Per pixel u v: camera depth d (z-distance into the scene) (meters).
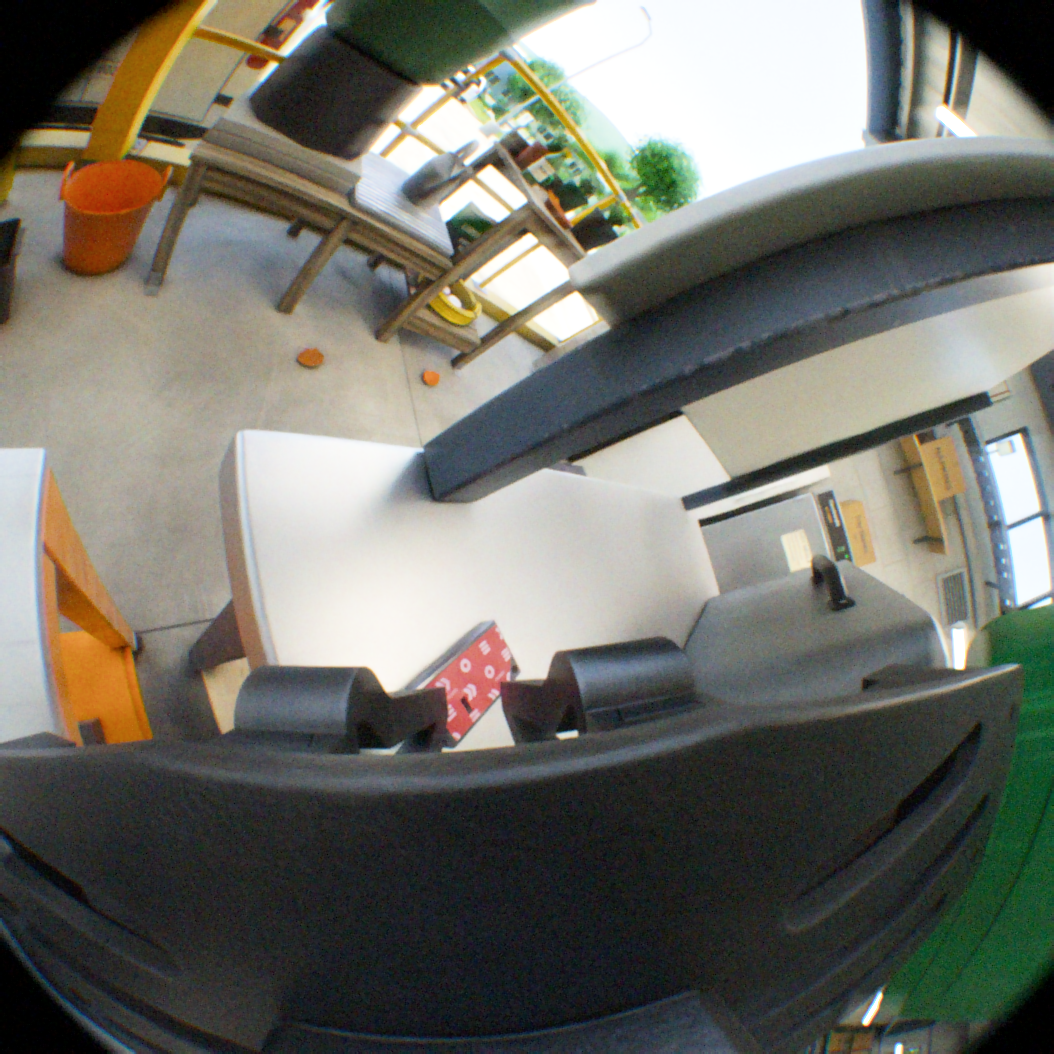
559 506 0.264
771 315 0.087
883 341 0.151
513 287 4.485
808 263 0.077
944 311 0.068
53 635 0.070
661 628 0.371
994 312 0.099
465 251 1.019
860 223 0.063
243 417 0.804
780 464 0.572
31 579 0.054
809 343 0.092
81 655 0.283
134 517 0.527
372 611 0.125
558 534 0.251
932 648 0.193
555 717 0.064
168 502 0.604
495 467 0.147
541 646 0.200
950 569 1.657
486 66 0.601
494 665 0.158
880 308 0.070
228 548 0.106
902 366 0.196
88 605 0.147
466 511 0.183
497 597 0.183
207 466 0.701
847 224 0.065
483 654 0.155
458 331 1.441
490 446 0.146
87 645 0.297
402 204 0.845
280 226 0.944
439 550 0.161
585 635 0.242
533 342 2.607
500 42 0.345
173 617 0.567
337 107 0.400
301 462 0.116
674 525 0.556
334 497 0.125
